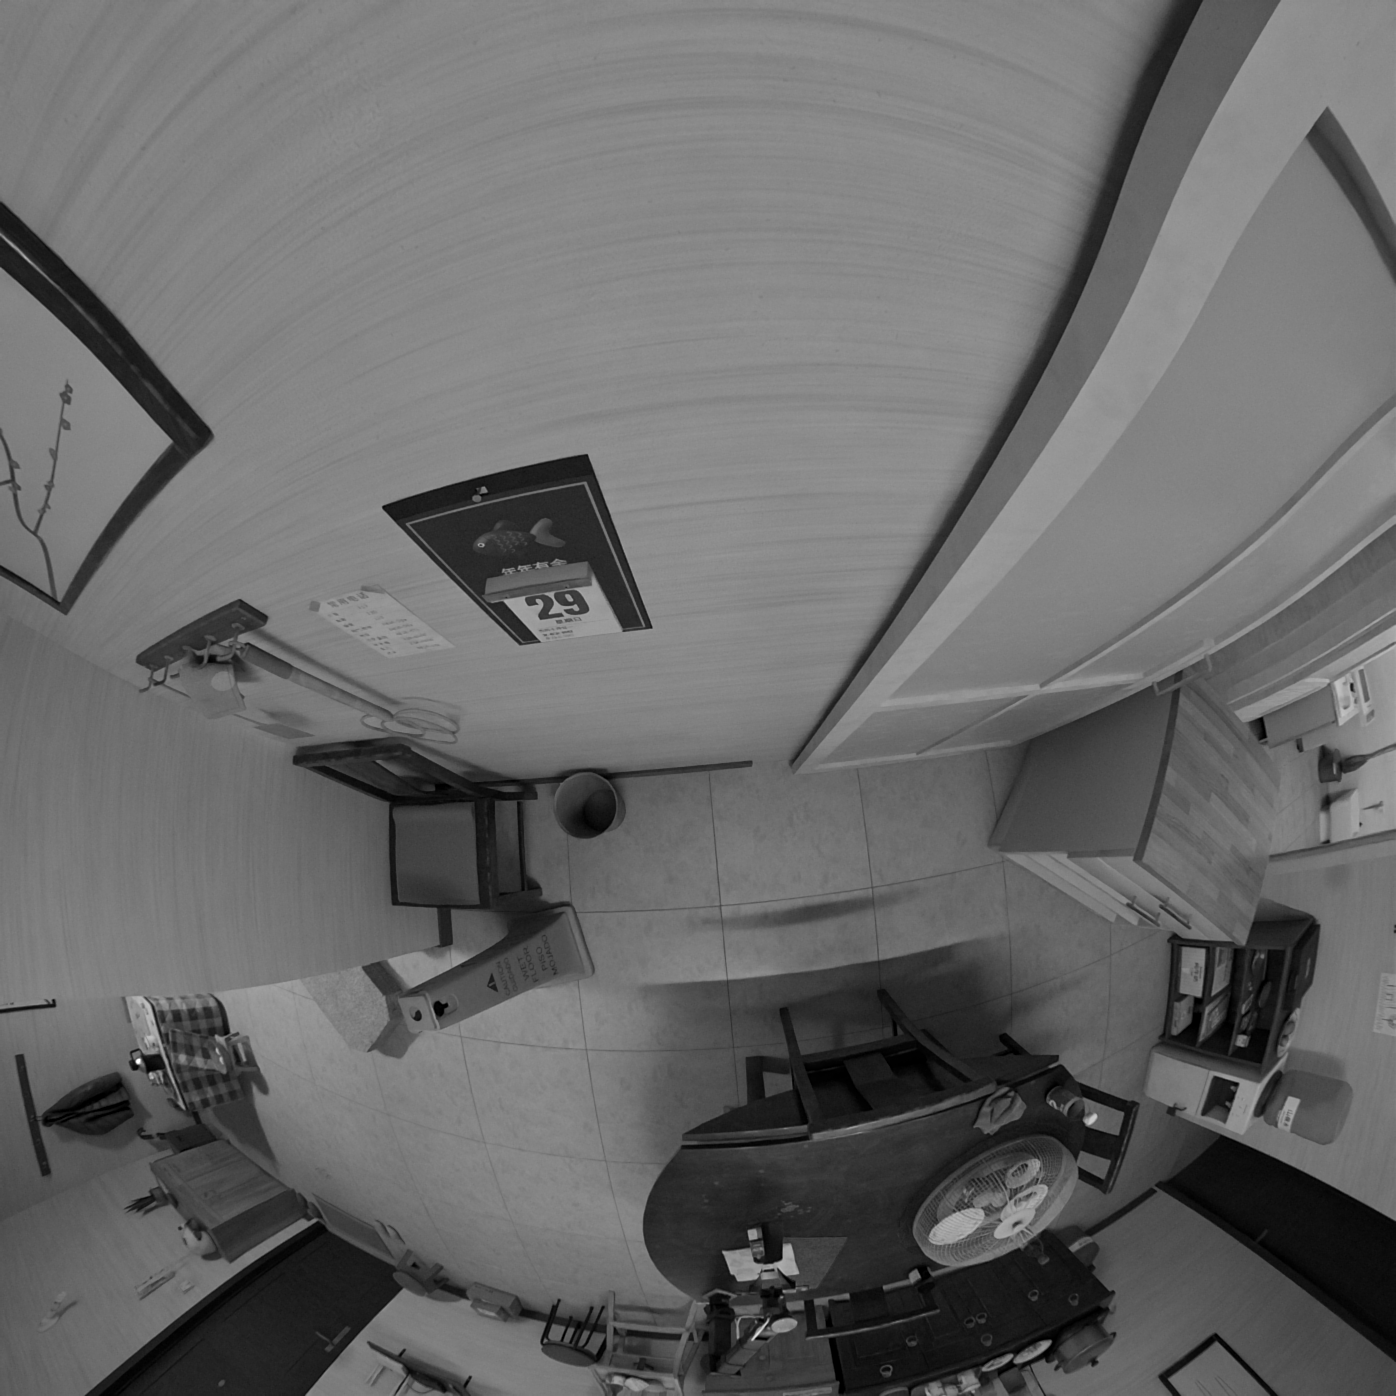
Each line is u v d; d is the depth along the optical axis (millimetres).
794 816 1832
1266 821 791
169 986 415
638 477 374
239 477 246
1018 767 1823
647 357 260
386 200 101
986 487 350
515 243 163
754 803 1855
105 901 303
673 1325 964
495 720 1019
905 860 1754
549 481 358
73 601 192
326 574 416
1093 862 1066
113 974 247
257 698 710
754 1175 832
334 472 290
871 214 157
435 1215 1244
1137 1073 1285
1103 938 1563
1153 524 352
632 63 56
